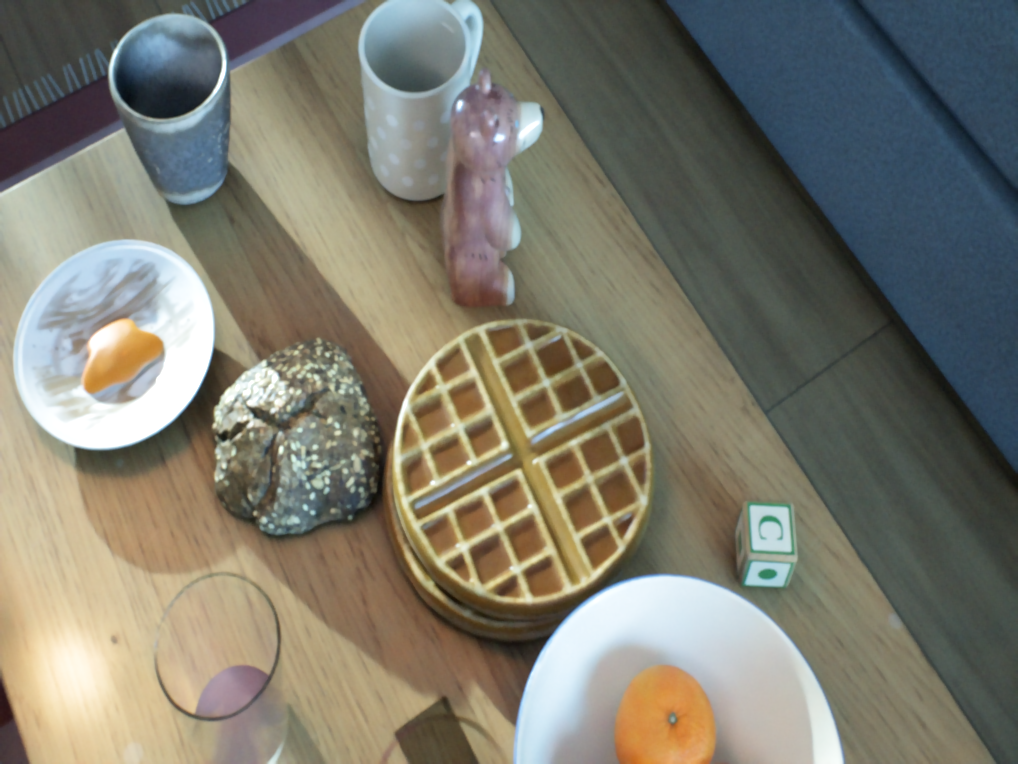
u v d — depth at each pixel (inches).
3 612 33.63
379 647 33.47
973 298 53.26
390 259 38.86
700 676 32.18
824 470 56.99
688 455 36.18
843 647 33.80
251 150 40.55
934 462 57.31
